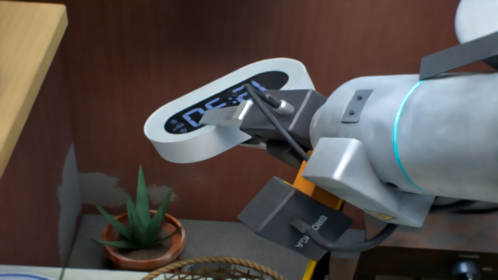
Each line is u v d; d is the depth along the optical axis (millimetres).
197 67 1674
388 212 561
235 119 652
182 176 1952
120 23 1591
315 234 554
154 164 1921
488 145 457
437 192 520
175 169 1932
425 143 492
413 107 504
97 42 1631
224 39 1613
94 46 1640
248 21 1576
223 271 935
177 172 1941
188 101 756
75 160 1918
